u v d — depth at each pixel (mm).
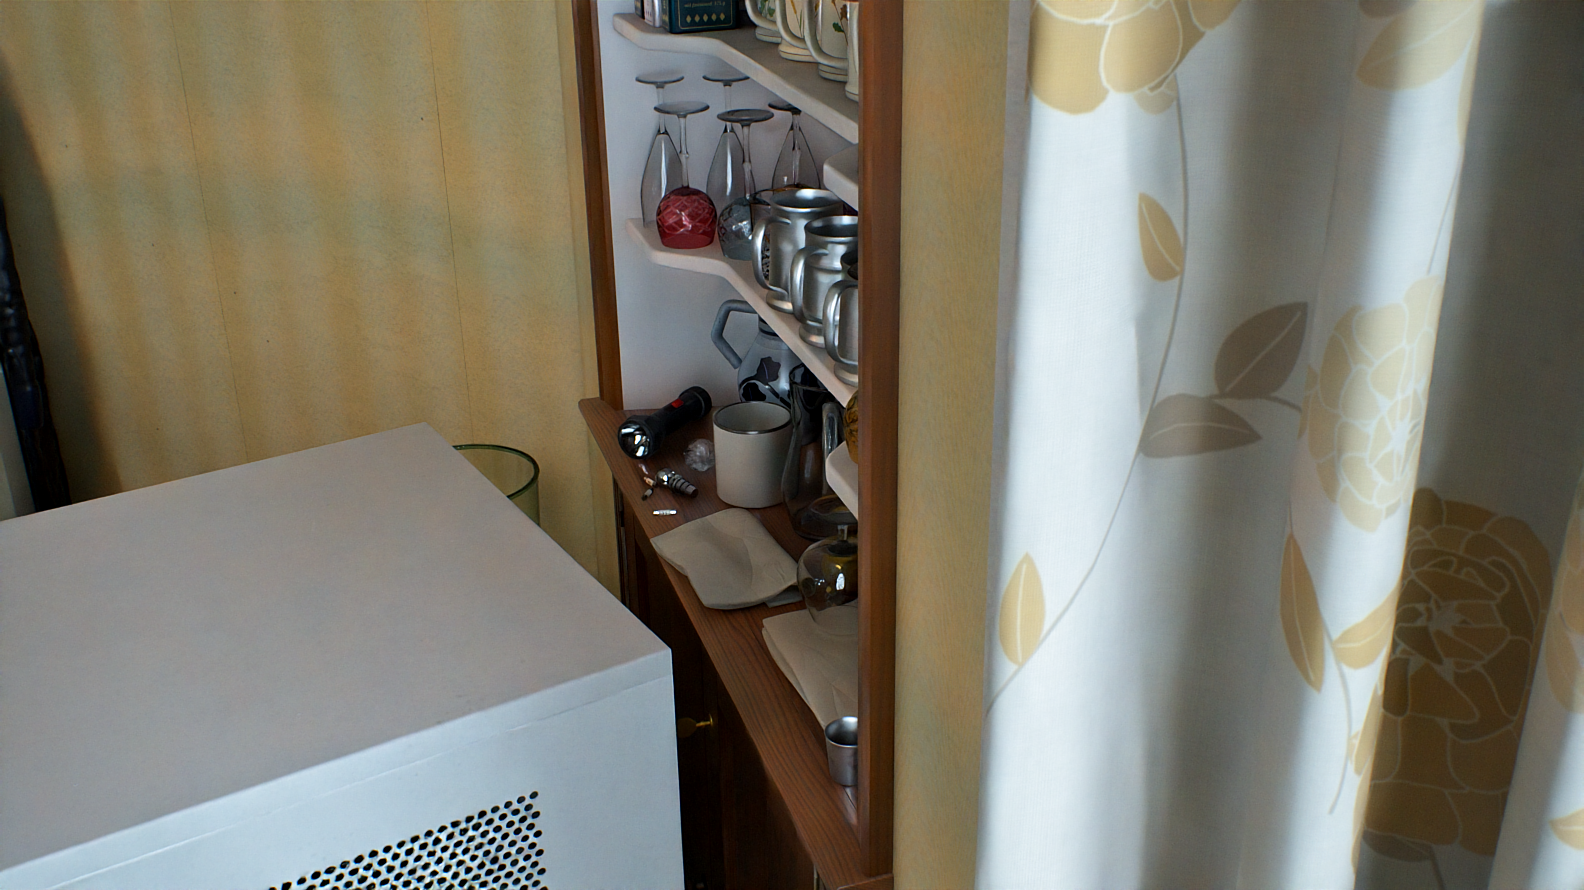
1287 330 646
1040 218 585
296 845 1264
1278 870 629
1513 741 651
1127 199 607
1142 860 773
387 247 2535
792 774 1385
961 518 1016
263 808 1236
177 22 2564
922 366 1044
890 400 1096
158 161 2704
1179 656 726
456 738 1312
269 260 2670
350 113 2466
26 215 2919
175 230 2749
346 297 2619
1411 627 668
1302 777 608
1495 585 645
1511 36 572
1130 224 614
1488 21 566
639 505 1876
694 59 1961
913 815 1194
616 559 2382
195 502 1691
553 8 2222
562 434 2511
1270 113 623
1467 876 689
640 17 1883
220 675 1375
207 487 1724
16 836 1176
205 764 1255
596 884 1450
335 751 1268
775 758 1407
